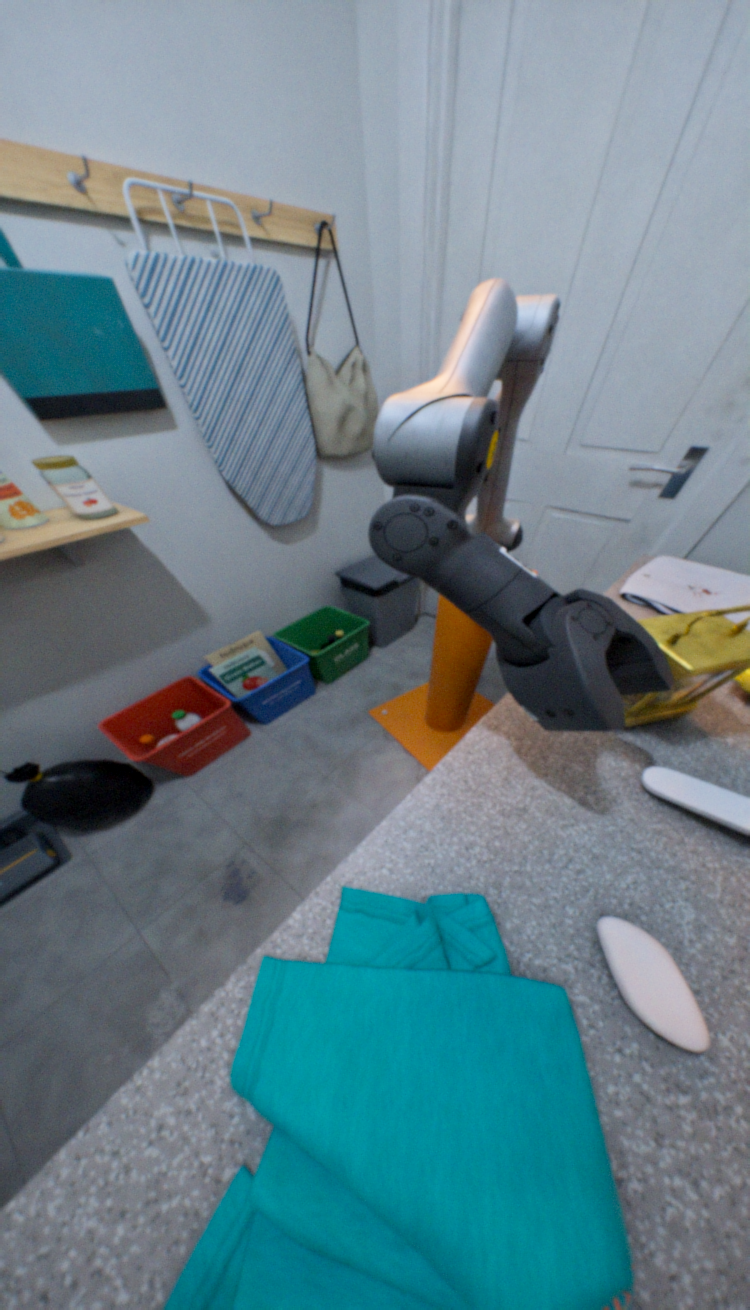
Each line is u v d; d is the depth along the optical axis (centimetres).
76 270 59.5
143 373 69.5
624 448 92.8
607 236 69.8
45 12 46.1
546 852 31.0
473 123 69.4
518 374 32.4
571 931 26.8
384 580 138.5
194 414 78.9
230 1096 21.2
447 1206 16.0
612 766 37.1
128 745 108.9
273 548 121.5
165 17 52.1
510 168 70.9
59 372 61.7
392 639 176.2
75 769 97.2
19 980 84.8
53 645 90.4
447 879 29.6
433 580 26.4
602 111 60.9
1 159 48.8
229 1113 20.7
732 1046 22.3
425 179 74.5
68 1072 73.7
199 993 82.4
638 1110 20.5
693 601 58.1
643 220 66.2
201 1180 19.0
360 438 113.4
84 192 54.9
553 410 95.6
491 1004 22.5
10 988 83.8
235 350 76.9
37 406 62.8
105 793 101.2
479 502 55.2
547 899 28.4
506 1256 14.9
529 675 27.1
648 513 100.0
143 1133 20.2
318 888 29.3
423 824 33.0
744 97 53.5
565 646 23.7
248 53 59.1
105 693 108.5
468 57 64.5
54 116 50.5
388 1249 16.4
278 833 109.4
